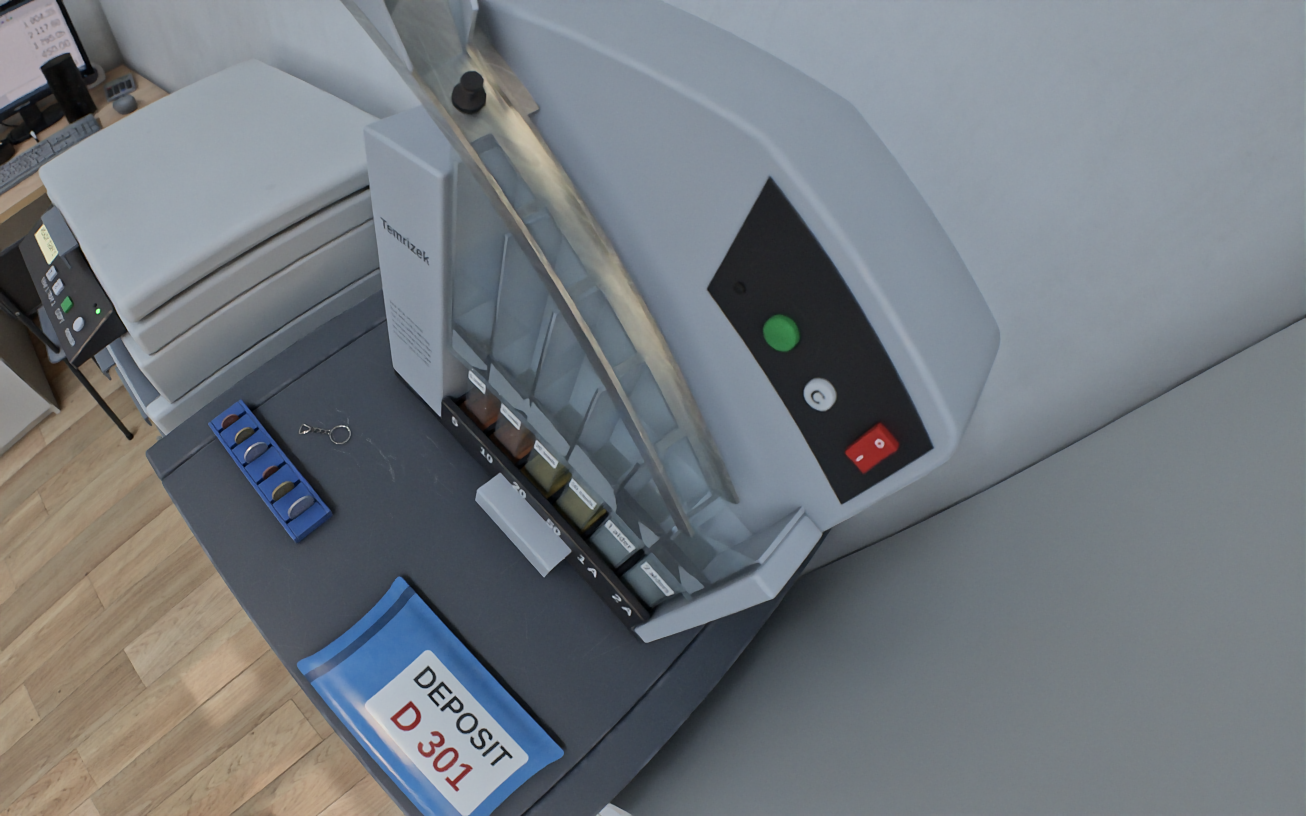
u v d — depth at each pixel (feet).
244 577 1.436
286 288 1.923
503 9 0.626
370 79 1.864
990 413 0.891
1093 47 0.342
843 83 0.726
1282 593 0.207
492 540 1.487
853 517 1.471
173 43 2.962
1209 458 0.360
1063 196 0.515
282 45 2.094
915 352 0.502
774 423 0.779
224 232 1.556
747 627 1.398
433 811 1.194
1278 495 0.245
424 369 1.425
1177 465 0.416
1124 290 0.501
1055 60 0.397
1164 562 0.373
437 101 0.686
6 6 2.592
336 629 1.390
